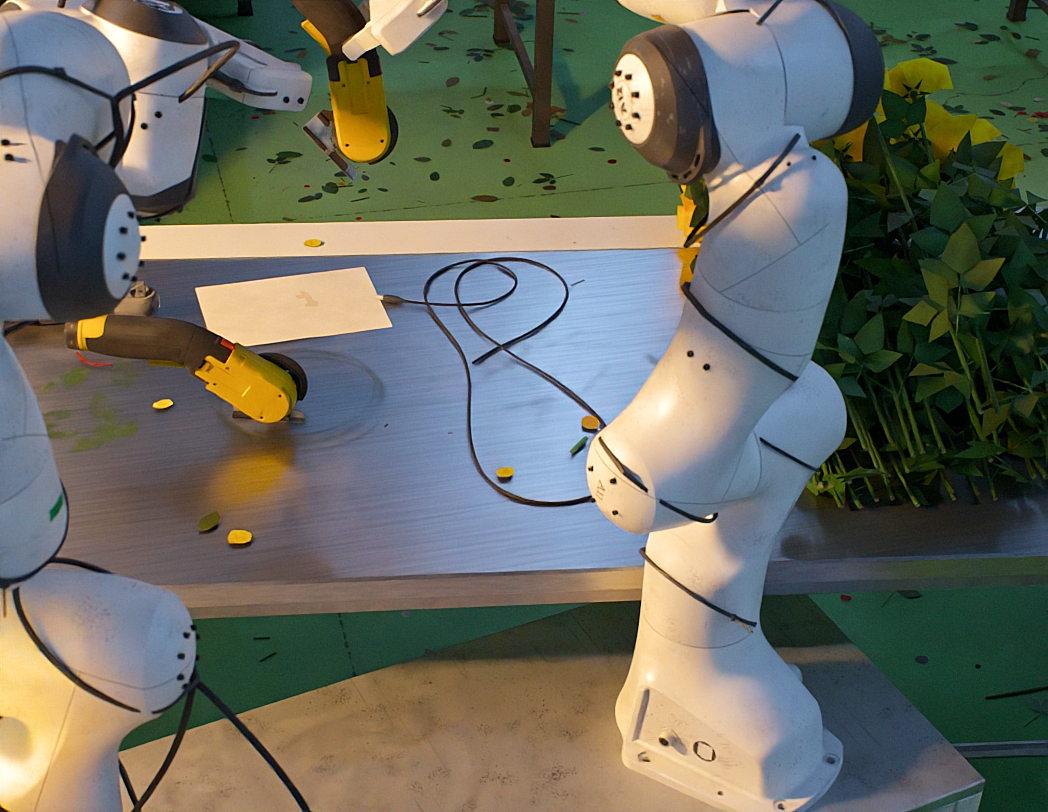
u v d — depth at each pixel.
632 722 1.626
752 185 1.277
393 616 2.863
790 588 1.722
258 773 1.609
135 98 1.288
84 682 1.208
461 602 1.693
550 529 1.711
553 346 1.994
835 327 1.818
